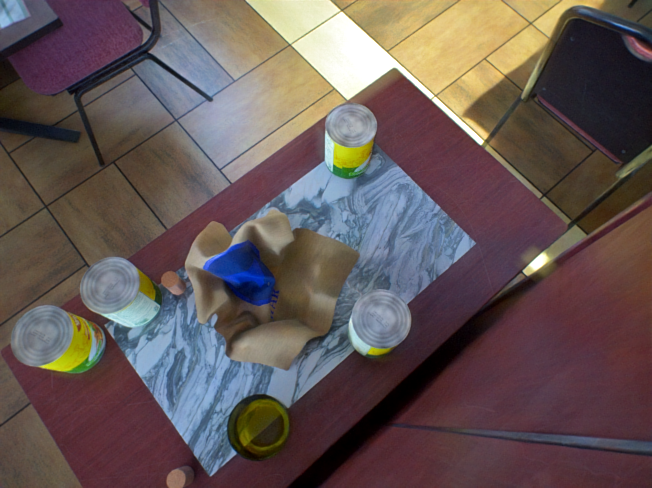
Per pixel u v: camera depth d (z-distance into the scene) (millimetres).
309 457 662
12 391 1671
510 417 263
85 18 1619
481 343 640
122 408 682
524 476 185
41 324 622
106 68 1643
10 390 1672
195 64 2140
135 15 2019
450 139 832
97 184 1939
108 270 644
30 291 1790
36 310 628
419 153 822
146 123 2036
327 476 694
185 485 621
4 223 1880
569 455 171
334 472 670
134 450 664
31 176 1949
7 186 1934
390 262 755
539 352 341
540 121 2051
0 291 1789
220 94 2087
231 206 787
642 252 362
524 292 777
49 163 1970
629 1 2276
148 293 672
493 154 1996
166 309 728
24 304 1773
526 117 2057
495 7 2259
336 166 774
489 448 246
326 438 670
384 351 642
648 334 212
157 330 717
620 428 160
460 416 361
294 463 659
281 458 661
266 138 2015
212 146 2001
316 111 2061
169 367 699
